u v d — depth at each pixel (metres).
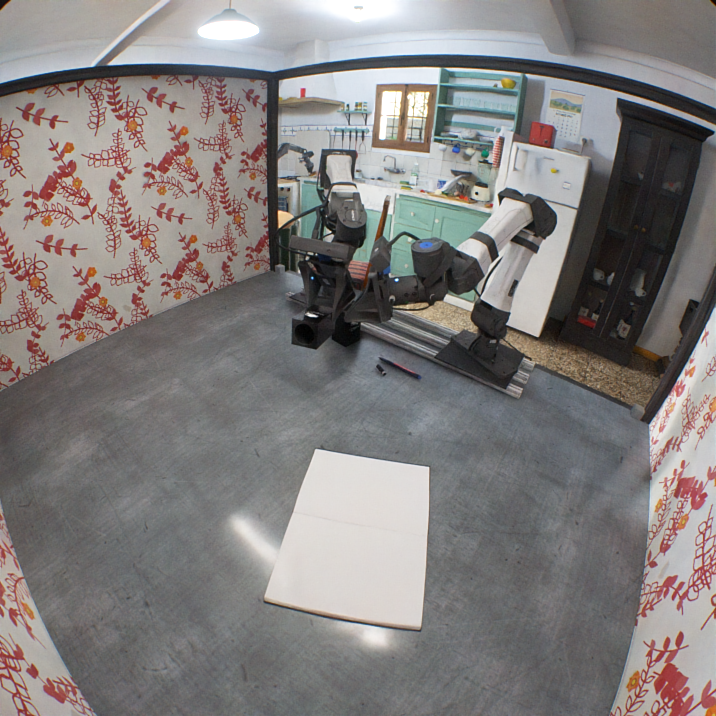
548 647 0.347
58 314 0.754
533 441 0.680
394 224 3.094
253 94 0.942
